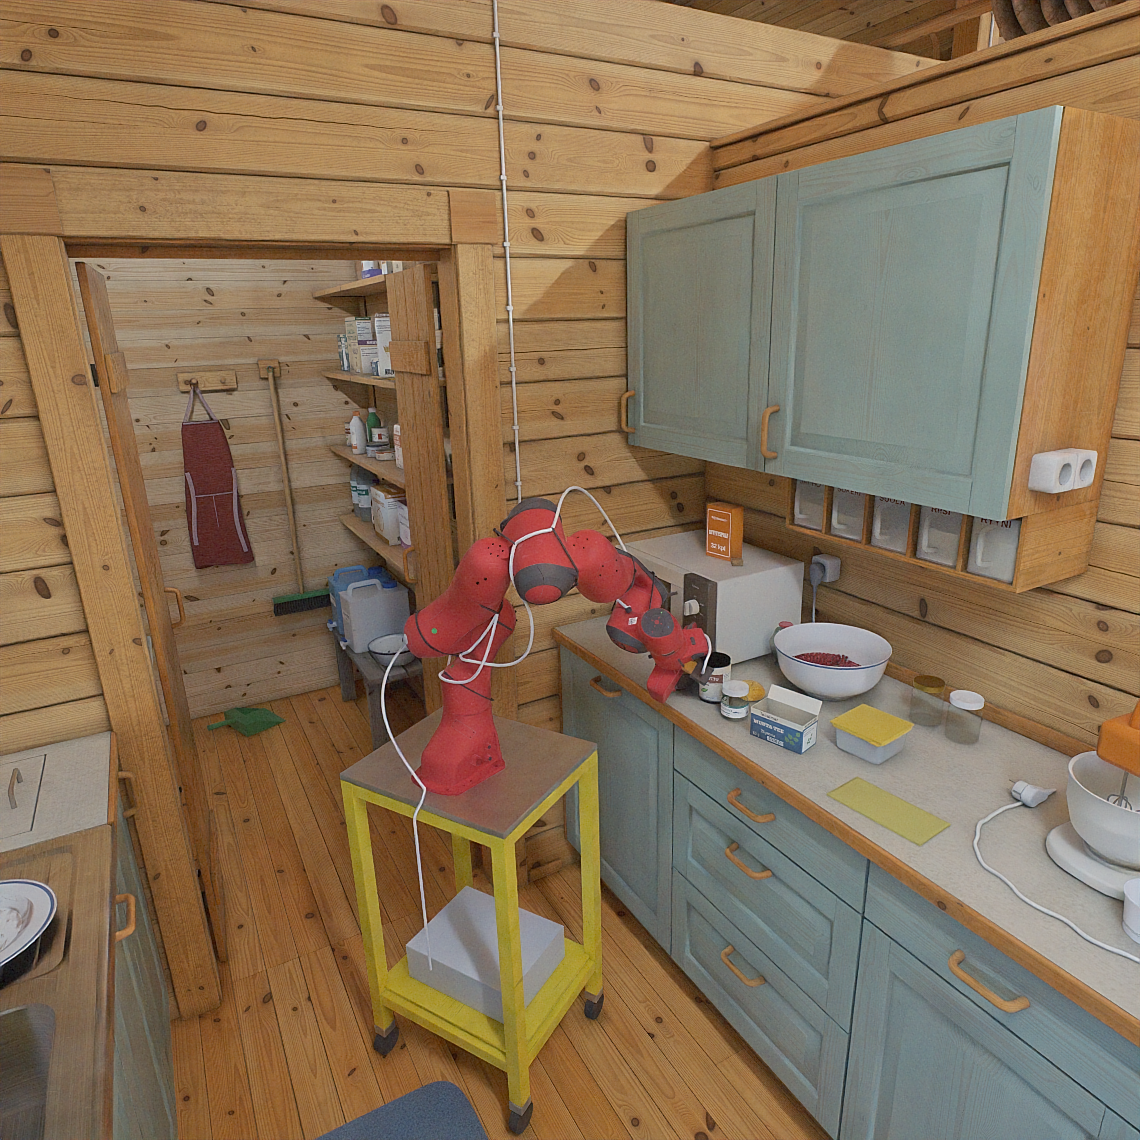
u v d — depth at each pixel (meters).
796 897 1.615
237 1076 1.949
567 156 2.054
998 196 1.259
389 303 2.445
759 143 2.101
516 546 1.448
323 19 1.718
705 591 1.982
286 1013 2.128
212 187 1.665
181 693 2.306
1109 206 1.275
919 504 1.485
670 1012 2.098
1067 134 1.179
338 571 3.715
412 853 2.773
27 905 1.267
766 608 2.089
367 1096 1.889
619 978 2.214
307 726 3.694
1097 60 1.373
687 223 1.936
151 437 3.407
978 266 1.305
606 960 2.278
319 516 3.853
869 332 1.519
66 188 1.543
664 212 2.008
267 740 3.577
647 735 2.035
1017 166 1.218
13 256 1.529
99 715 1.833
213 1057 2.002
